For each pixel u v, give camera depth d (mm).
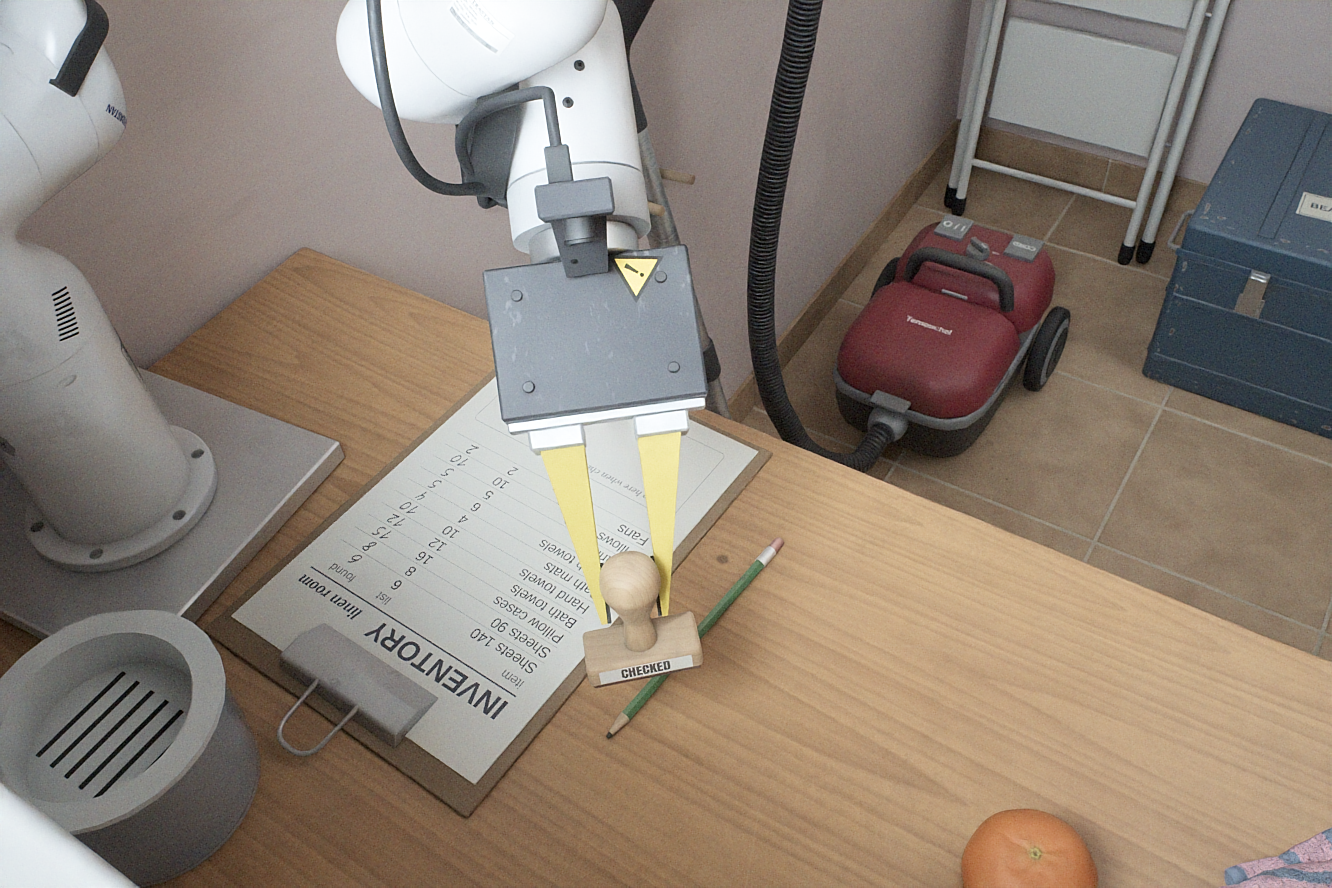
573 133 612
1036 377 2004
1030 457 1987
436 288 1233
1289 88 2115
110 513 766
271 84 961
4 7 622
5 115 616
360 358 930
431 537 797
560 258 622
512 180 628
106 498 757
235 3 905
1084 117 2206
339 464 855
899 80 2160
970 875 590
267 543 810
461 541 793
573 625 741
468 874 644
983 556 760
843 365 1923
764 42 1659
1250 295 1853
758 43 1645
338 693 711
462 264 1255
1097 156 2403
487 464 838
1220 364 1986
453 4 542
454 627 747
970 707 689
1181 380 2051
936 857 632
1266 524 1862
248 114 952
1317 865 570
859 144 2107
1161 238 2341
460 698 712
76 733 649
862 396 1909
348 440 871
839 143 2026
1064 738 672
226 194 962
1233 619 1751
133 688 665
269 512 805
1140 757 661
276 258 1032
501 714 702
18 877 258
